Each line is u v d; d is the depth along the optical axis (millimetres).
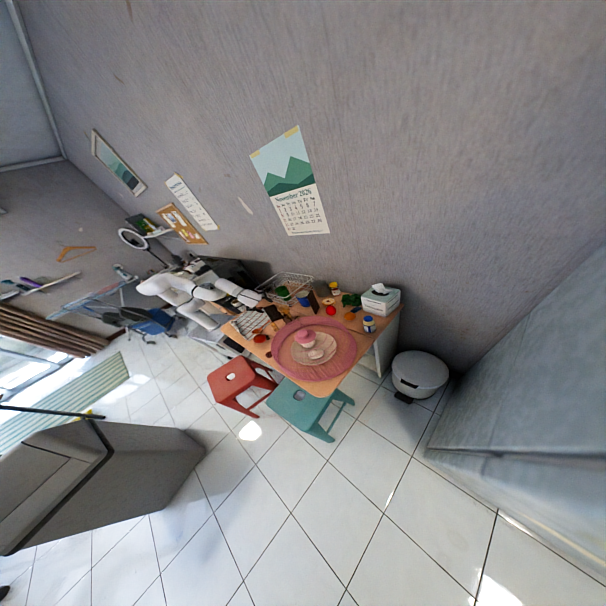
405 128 397
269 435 1158
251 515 899
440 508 757
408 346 1148
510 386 394
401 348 1221
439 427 855
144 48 572
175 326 2637
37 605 867
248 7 383
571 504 163
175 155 913
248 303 953
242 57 455
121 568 884
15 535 601
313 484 923
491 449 345
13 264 2029
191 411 1456
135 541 945
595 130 285
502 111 317
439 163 412
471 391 667
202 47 485
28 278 2131
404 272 707
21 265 2066
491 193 404
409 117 382
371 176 507
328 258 894
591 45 242
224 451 1159
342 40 350
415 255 624
